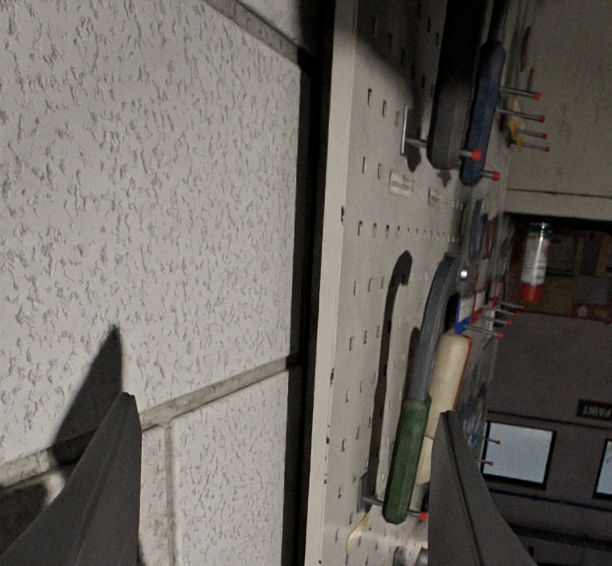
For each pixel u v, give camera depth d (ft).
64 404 0.915
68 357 0.906
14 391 0.824
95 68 0.858
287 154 1.460
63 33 0.797
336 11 1.304
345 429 1.749
